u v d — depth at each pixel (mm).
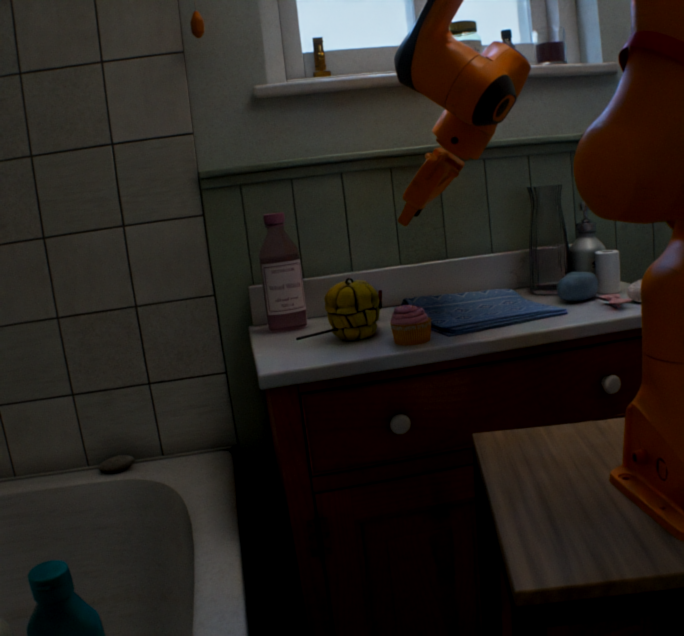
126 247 1265
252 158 1287
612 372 1090
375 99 1309
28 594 1249
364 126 1314
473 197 1365
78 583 1267
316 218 1316
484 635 958
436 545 1086
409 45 965
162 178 1253
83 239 1245
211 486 1186
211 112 1258
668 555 572
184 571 1223
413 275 1341
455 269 1354
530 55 1495
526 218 1392
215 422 1353
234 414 1354
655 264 685
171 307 1298
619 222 1434
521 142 1348
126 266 1269
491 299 1243
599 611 556
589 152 613
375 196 1329
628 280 1462
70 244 1242
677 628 1218
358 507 1047
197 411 1342
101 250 1255
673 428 641
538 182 1384
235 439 1366
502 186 1371
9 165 1196
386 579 1084
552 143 1369
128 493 1265
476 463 891
